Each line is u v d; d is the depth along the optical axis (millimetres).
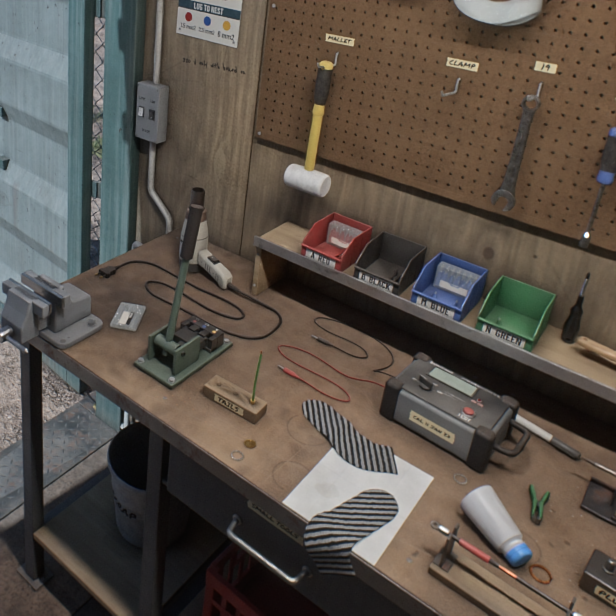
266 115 1740
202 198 1768
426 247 1539
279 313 1666
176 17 1886
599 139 1259
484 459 1223
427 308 1427
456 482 1216
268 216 1838
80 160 2285
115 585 1733
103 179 2199
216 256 1923
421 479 1216
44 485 2242
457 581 1020
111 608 1677
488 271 1476
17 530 2081
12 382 2702
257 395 1396
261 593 1729
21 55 2448
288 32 1640
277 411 1356
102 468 2324
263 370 1471
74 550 1817
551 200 1339
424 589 1020
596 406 1394
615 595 1002
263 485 1182
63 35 2273
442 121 1444
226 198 1922
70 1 2138
